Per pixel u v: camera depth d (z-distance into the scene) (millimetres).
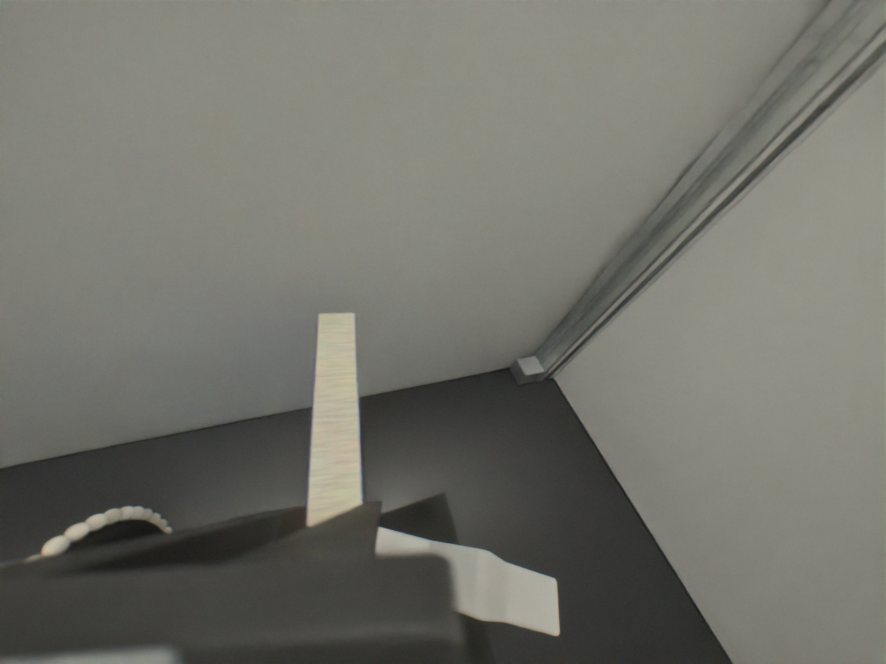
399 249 184
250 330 201
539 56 125
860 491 171
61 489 239
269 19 95
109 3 84
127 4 85
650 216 231
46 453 244
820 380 179
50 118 98
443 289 227
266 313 193
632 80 144
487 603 145
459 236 190
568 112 147
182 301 168
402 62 113
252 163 125
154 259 144
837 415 175
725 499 234
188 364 210
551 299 288
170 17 89
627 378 298
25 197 112
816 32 146
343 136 127
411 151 140
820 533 188
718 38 140
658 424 275
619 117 157
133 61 93
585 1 115
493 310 273
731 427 224
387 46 108
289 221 149
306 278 180
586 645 236
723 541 239
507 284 247
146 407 234
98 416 226
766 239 192
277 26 96
